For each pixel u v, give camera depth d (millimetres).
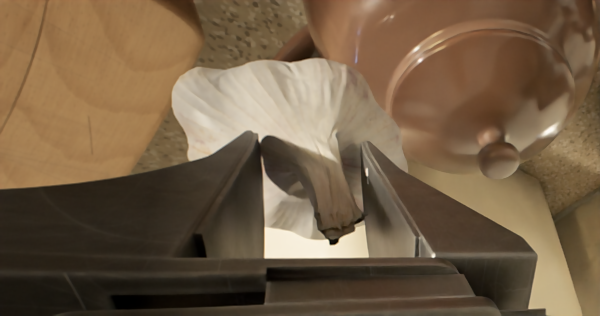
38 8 254
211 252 80
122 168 326
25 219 69
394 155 156
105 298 63
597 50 226
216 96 132
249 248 110
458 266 86
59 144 309
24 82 280
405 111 206
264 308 61
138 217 75
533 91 207
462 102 200
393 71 196
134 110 292
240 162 107
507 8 186
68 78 277
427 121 208
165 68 273
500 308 95
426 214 98
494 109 206
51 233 67
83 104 288
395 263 77
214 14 274
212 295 69
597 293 519
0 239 64
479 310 71
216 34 282
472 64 190
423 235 89
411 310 67
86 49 265
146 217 76
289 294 67
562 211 555
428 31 185
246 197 108
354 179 147
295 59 258
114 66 272
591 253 530
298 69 138
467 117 207
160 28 257
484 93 199
